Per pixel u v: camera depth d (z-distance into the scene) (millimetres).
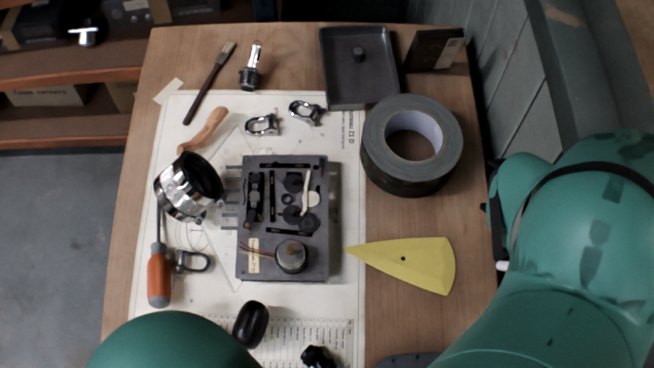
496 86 792
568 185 208
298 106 801
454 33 731
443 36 729
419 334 666
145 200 739
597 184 198
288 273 669
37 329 1479
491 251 711
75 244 1599
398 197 743
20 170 1707
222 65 834
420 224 727
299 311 678
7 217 1633
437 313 677
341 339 663
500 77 771
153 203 737
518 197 369
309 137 780
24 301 1514
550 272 203
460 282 693
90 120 1622
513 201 374
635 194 190
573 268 194
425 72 829
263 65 833
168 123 790
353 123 790
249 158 736
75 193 1671
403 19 1703
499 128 780
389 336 665
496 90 796
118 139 1599
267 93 811
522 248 221
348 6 1805
